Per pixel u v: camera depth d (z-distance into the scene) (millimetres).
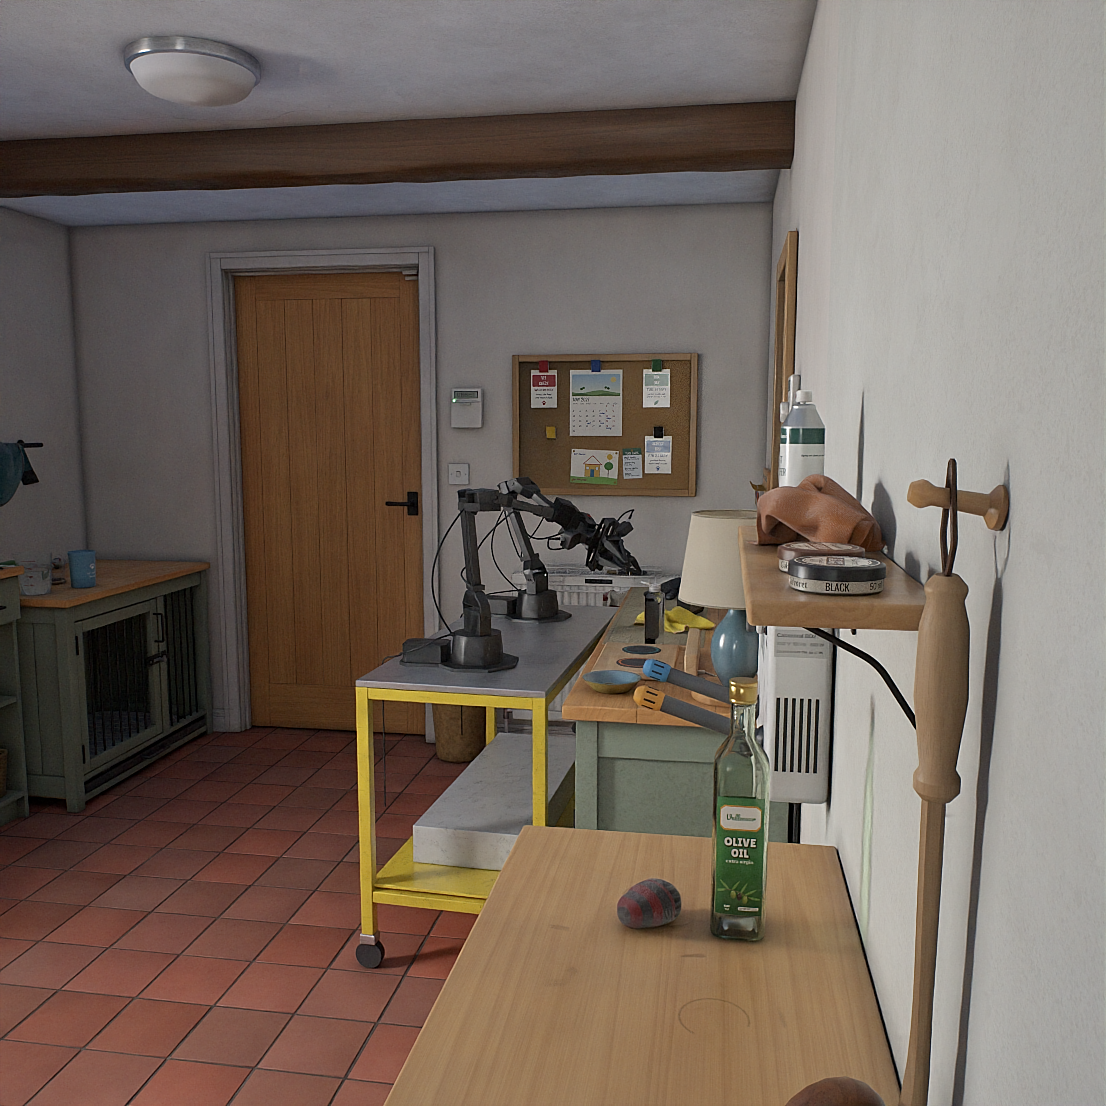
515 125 2748
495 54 2301
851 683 1268
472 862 2585
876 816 1048
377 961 2514
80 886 2969
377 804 3613
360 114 2745
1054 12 527
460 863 2593
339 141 2836
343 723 4460
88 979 2470
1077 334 482
